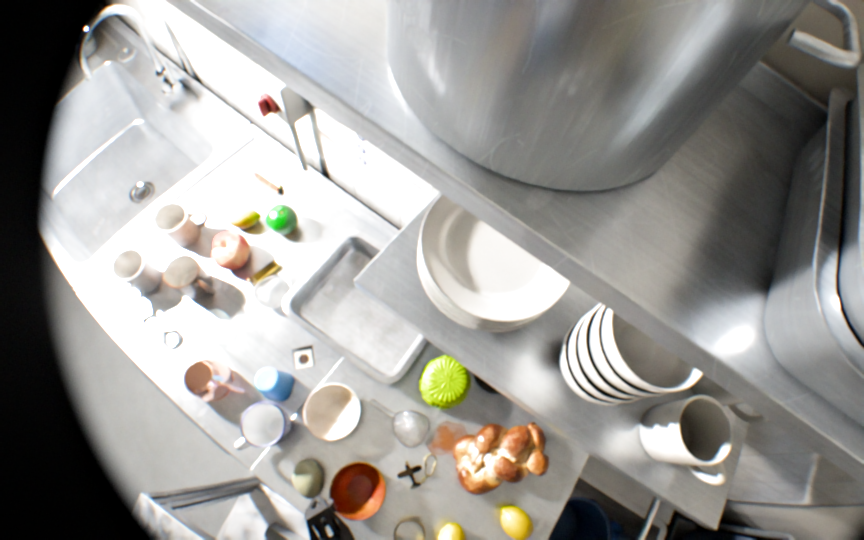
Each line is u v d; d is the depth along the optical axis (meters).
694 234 0.270
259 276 0.948
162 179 1.283
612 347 0.390
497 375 0.529
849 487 0.781
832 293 0.190
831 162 0.242
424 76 0.223
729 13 0.150
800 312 0.213
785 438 0.781
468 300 0.491
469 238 0.543
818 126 0.355
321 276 0.973
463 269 0.521
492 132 0.222
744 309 0.252
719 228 0.279
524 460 0.876
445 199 0.547
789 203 0.298
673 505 0.510
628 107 0.193
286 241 1.018
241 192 1.046
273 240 1.011
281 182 1.088
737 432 0.570
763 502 1.107
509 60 0.181
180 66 1.133
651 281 0.245
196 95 1.145
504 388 0.524
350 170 0.980
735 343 0.239
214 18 0.263
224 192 1.034
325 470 0.813
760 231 0.288
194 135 1.135
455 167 0.248
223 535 1.209
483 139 0.230
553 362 0.555
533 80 0.186
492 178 0.251
